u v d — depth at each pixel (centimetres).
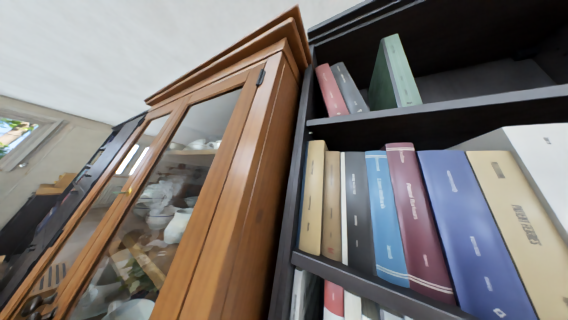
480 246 13.1
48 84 162.9
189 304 12.9
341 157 23.9
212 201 17.7
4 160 218.3
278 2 64.0
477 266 12.7
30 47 108.8
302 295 19.6
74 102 207.2
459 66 41.1
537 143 14.0
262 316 19.1
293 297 18.8
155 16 76.0
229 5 67.2
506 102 16.0
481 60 38.6
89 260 26.6
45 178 185.7
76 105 218.1
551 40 31.4
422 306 12.5
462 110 18.2
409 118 21.5
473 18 30.1
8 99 216.0
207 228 16.1
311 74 35.9
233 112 25.8
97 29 87.4
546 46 32.2
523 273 11.6
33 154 231.3
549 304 10.6
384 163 20.3
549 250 11.5
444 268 13.9
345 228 19.1
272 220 22.3
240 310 15.2
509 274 11.9
